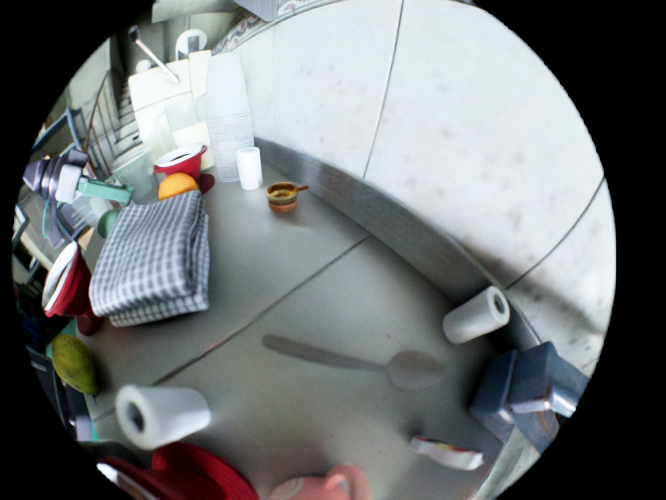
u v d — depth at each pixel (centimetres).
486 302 10.6
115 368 8.4
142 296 9.8
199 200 20.0
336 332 15.8
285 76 18.8
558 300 5.3
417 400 11.3
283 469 7.0
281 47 14.3
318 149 25.0
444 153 12.2
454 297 17.8
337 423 10.3
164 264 11.0
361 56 10.3
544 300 7.2
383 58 9.1
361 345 15.1
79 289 8.1
